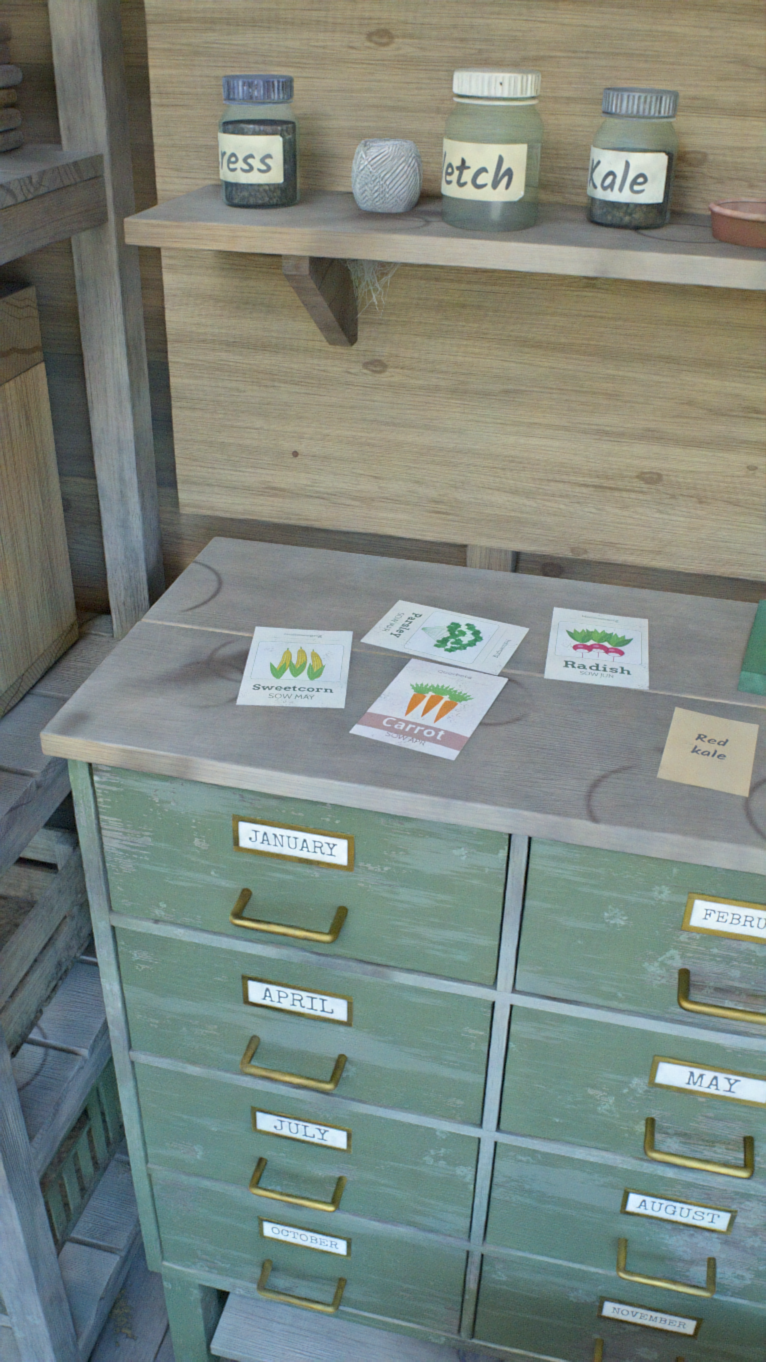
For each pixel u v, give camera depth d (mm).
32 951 1207
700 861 795
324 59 946
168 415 1208
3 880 1381
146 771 878
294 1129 1079
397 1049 989
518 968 909
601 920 864
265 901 939
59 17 933
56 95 1069
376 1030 984
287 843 901
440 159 964
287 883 923
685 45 878
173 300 1084
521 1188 1044
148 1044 1069
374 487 1130
